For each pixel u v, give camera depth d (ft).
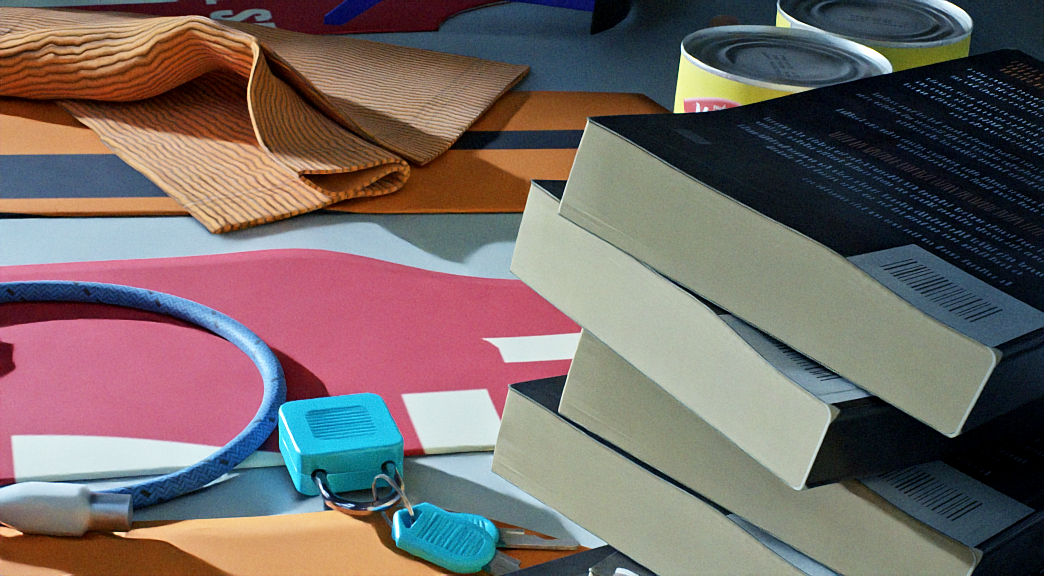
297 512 2.143
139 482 2.180
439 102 3.190
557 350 2.491
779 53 2.490
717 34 2.540
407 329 2.522
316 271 2.658
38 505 2.039
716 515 1.547
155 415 2.298
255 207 2.816
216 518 2.124
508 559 2.037
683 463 1.567
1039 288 1.427
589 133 1.530
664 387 1.525
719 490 1.548
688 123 1.585
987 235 1.498
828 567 1.492
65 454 2.213
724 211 1.457
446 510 2.148
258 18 3.579
